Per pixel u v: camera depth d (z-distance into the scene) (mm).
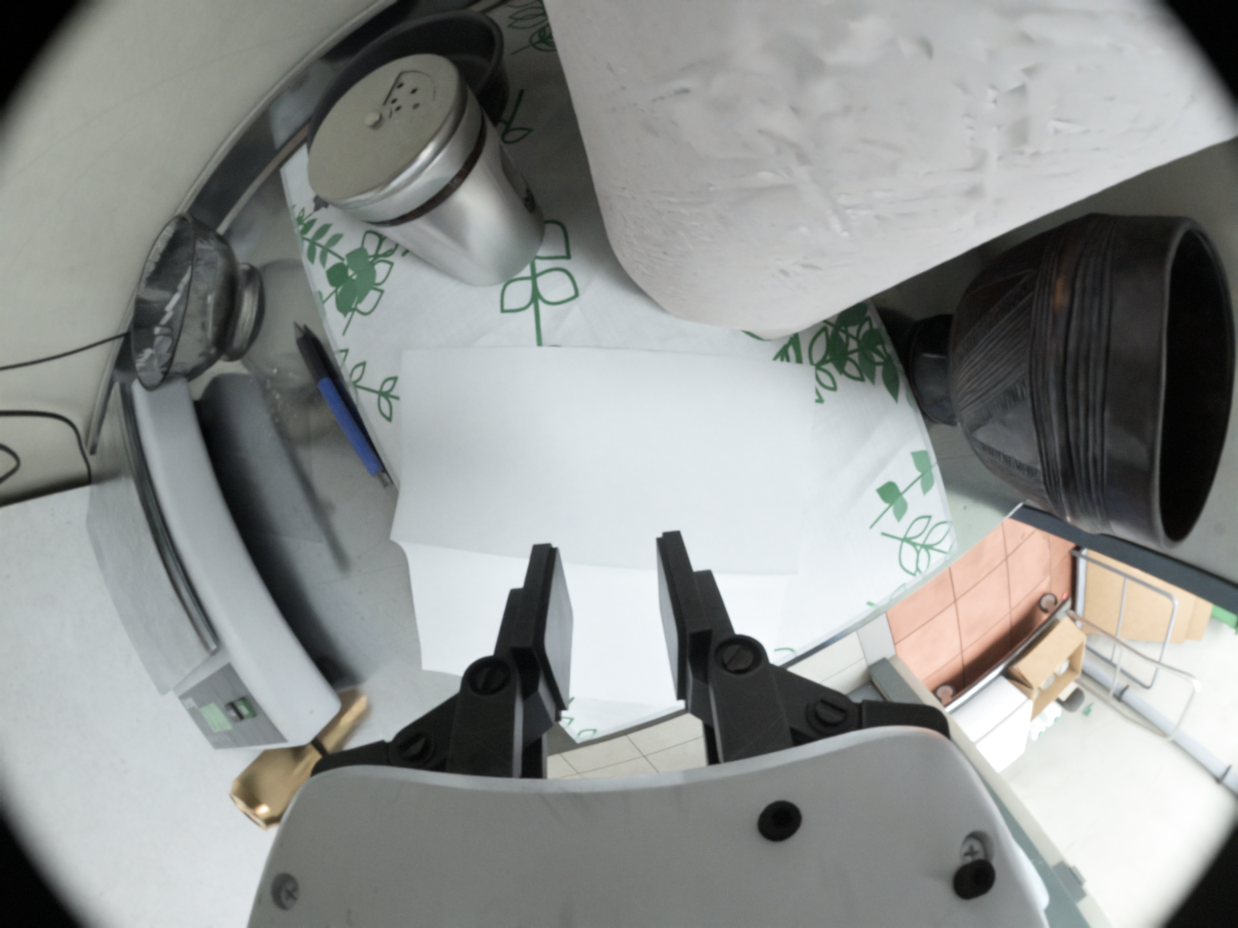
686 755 1213
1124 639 714
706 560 194
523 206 148
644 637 215
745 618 207
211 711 190
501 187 124
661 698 221
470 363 196
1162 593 442
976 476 188
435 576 219
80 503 182
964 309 113
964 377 115
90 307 118
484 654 225
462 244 136
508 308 193
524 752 71
